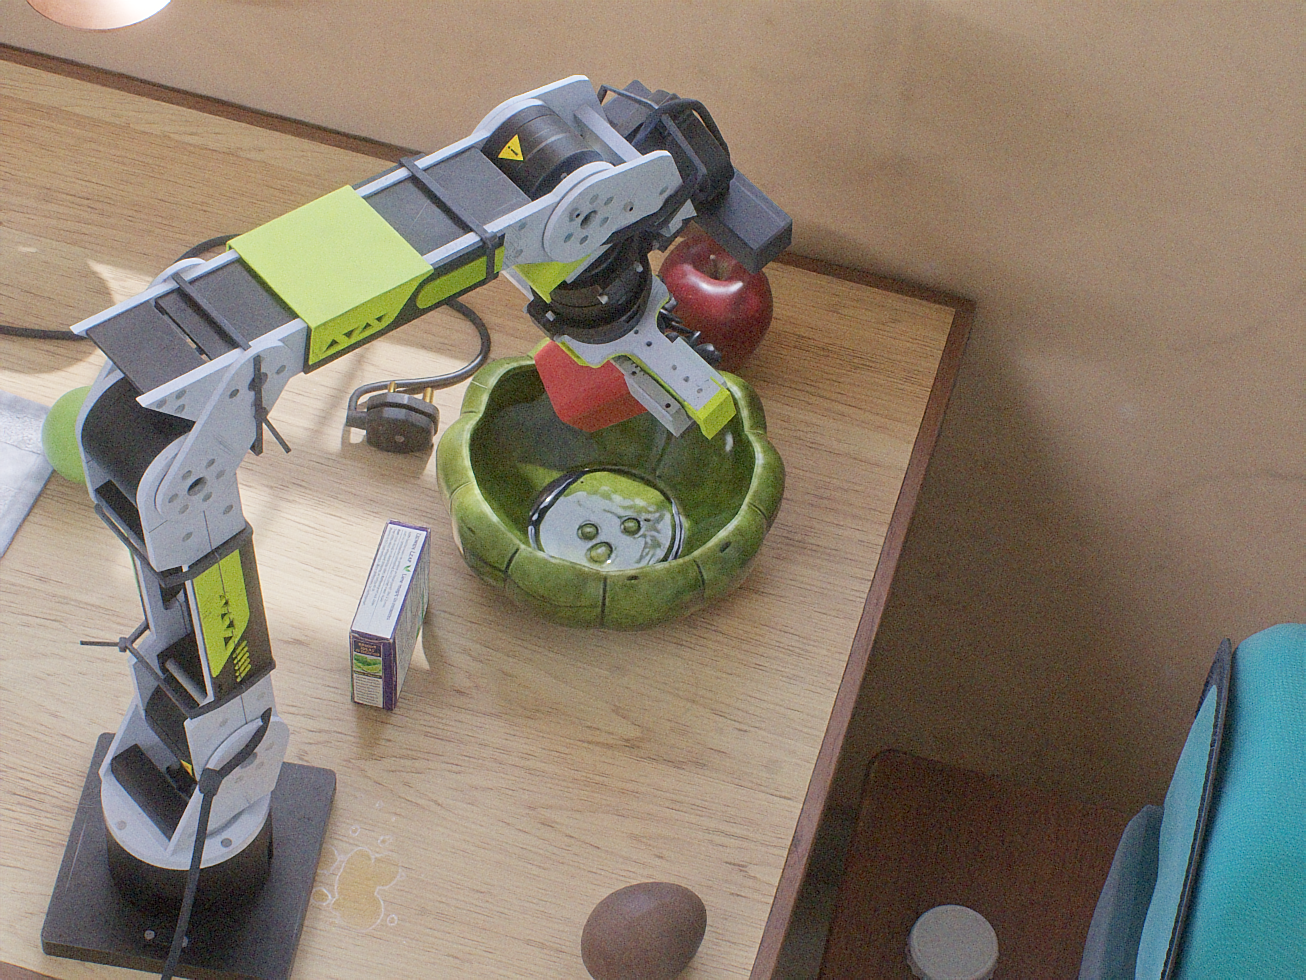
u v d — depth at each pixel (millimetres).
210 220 2368
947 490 2545
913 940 2414
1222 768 2068
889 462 2280
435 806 2106
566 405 2070
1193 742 2176
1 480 2224
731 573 2130
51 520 2213
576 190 1803
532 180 1812
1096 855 2479
